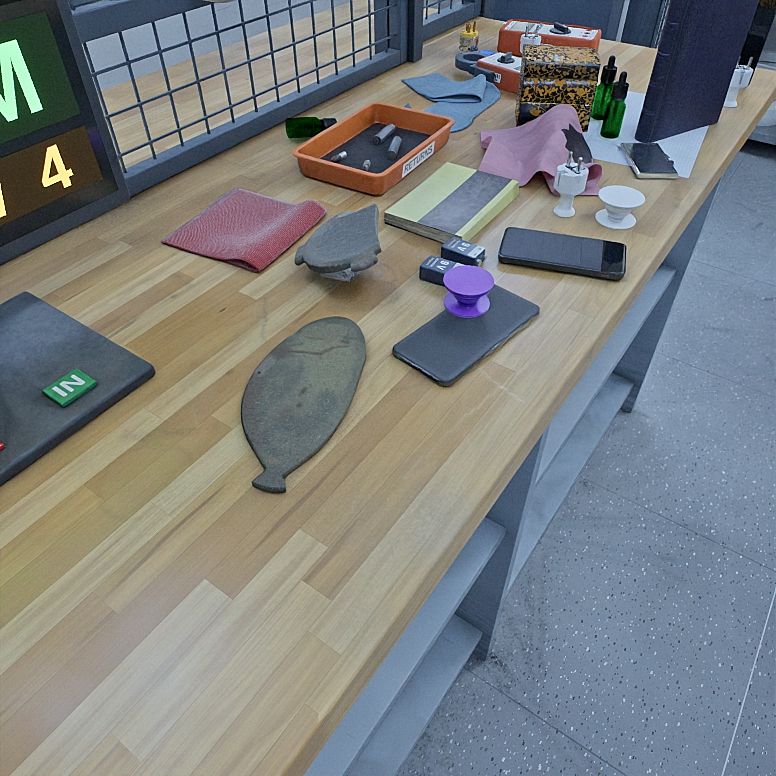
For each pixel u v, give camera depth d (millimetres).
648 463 1707
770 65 3032
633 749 1208
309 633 411
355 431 537
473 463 511
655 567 1485
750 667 1317
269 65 1208
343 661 398
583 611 1409
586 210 802
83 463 514
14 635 411
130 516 477
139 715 376
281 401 551
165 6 762
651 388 1913
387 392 570
